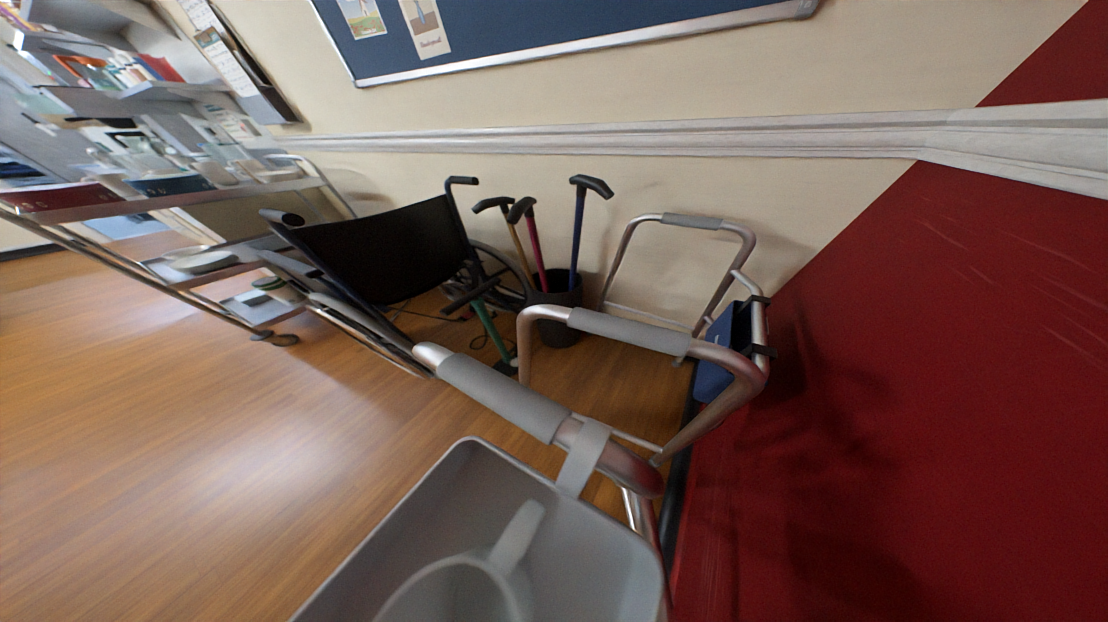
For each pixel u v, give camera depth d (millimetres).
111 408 993
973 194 301
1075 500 153
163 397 1029
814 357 433
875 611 213
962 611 172
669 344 236
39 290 1818
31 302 1681
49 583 601
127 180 787
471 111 702
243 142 1473
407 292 885
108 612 561
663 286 883
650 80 490
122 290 1785
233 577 601
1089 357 171
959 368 236
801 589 278
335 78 824
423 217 763
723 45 417
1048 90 276
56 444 879
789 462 378
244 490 749
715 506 506
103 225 3217
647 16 422
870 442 281
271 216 434
